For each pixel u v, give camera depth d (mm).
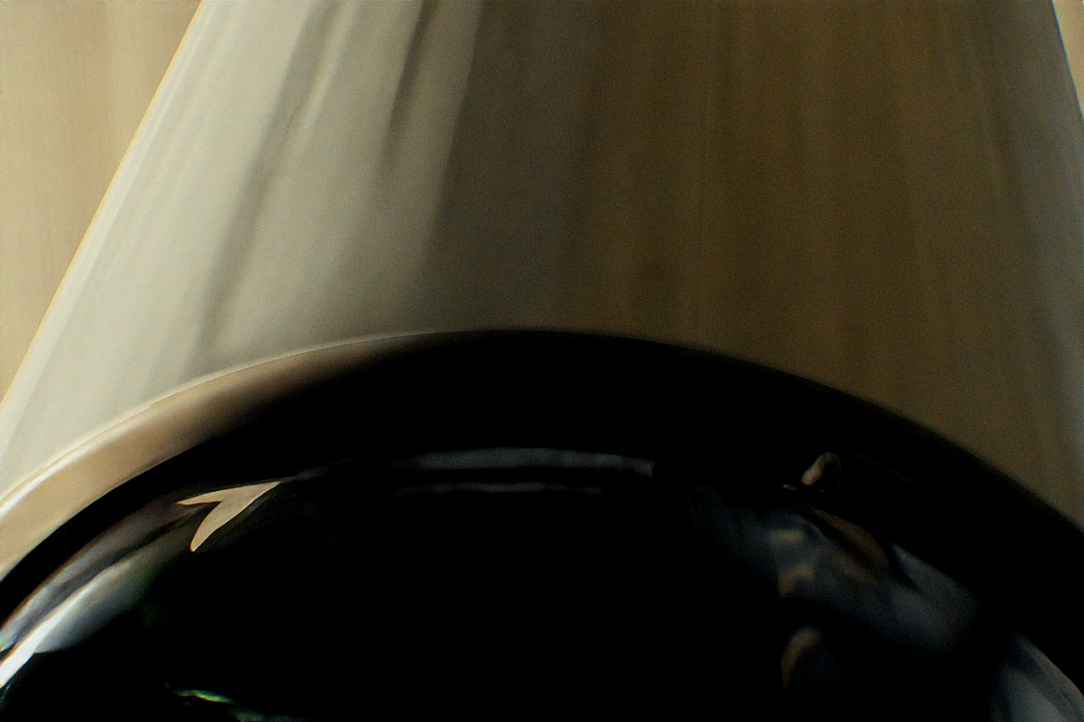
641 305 107
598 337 104
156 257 124
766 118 125
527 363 105
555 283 108
